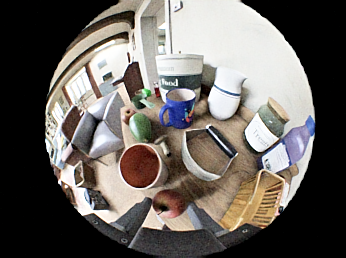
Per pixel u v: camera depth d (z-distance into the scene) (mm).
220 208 86
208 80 372
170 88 277
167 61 202
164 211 67
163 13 484
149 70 1219
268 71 105
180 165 172
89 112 627
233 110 208
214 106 231
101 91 2526
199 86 301
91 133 574
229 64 229
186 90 225
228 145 170
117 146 648
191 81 257
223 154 182
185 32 257
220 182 133
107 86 2643
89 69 1405
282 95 90
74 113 449
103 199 340
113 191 521
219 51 222
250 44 96
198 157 183
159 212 65
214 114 253
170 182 143
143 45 809
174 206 71
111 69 2479
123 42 1831
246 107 245
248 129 178
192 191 127
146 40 761
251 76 179
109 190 508
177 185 139
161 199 79
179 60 194
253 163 144
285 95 77
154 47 941
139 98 349
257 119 139
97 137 566
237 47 148
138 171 152
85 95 2341
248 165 145
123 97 2258
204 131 222
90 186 360
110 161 827
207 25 150
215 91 210
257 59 116
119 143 645
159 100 369
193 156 186
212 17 94
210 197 112
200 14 105
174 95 237
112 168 758
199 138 221
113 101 635
